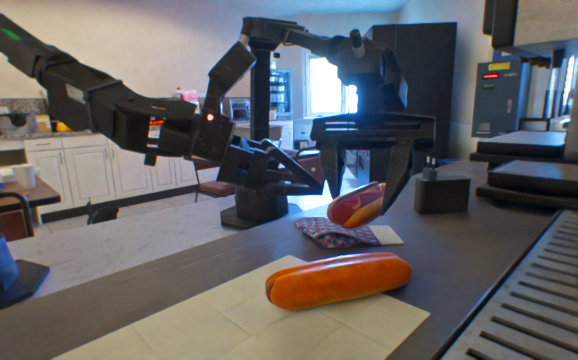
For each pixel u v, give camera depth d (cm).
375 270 31.7
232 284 35.3
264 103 76.8
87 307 32.1
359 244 44.6
